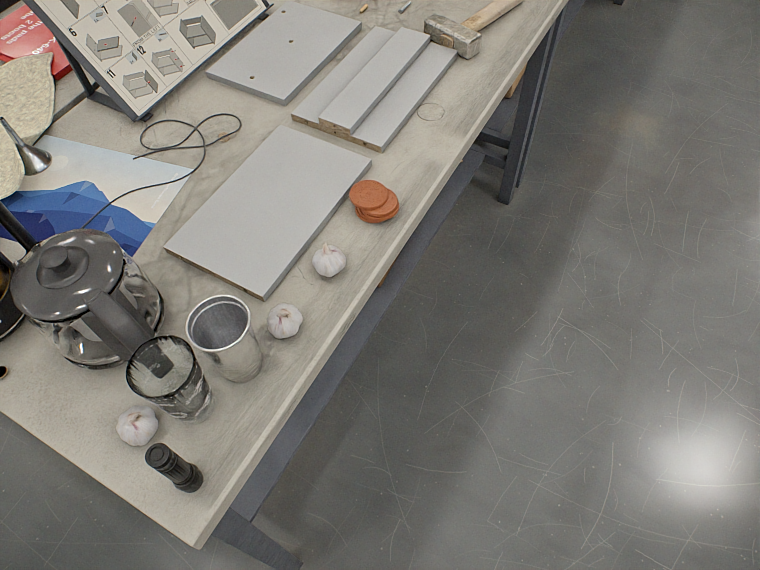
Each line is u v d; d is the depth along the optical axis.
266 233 0.886
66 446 0.718
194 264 0.865
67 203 0.957
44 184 0.984
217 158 1.007
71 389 0.763
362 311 1.582
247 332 0.671
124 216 0.936
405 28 1.162
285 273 0.855
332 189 0.934
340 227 0.908
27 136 0.997
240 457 0.704
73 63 1.052
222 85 1.125
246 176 0.958
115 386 0.764
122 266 0.706
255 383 0.760
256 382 0.761
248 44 1.175
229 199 0.929
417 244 1.709
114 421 0.735
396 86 1.081
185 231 0.893
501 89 1.092
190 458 0.705
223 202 0.926
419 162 0.986
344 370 1.482
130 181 0.981
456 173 1.871
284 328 0.768
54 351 0.797
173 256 0.886
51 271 0.687
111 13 1.018
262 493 1.312
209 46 1.156
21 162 0.947
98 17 1.003
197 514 0.667
